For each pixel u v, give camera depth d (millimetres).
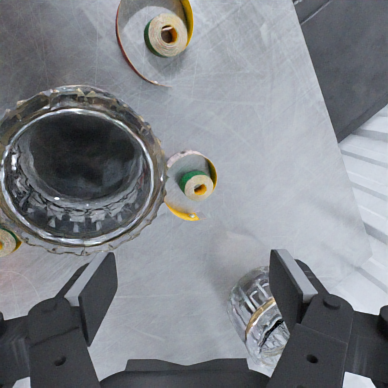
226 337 454
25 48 211
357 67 645
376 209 605
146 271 340
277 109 311
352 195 418
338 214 425
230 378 62
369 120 817
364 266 529
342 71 635
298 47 289
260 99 298
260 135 317
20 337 81
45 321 80
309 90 315
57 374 57
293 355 60
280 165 345
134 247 319
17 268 280
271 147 329
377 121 796
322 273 475
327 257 461
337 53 611
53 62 221
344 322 76
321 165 370
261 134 317
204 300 398
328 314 80
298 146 343
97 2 215
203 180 291
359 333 79
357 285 518
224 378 62
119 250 314
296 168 356
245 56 273
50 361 61
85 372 57
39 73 220
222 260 377
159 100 262
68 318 81
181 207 319
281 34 277
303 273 103
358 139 788
